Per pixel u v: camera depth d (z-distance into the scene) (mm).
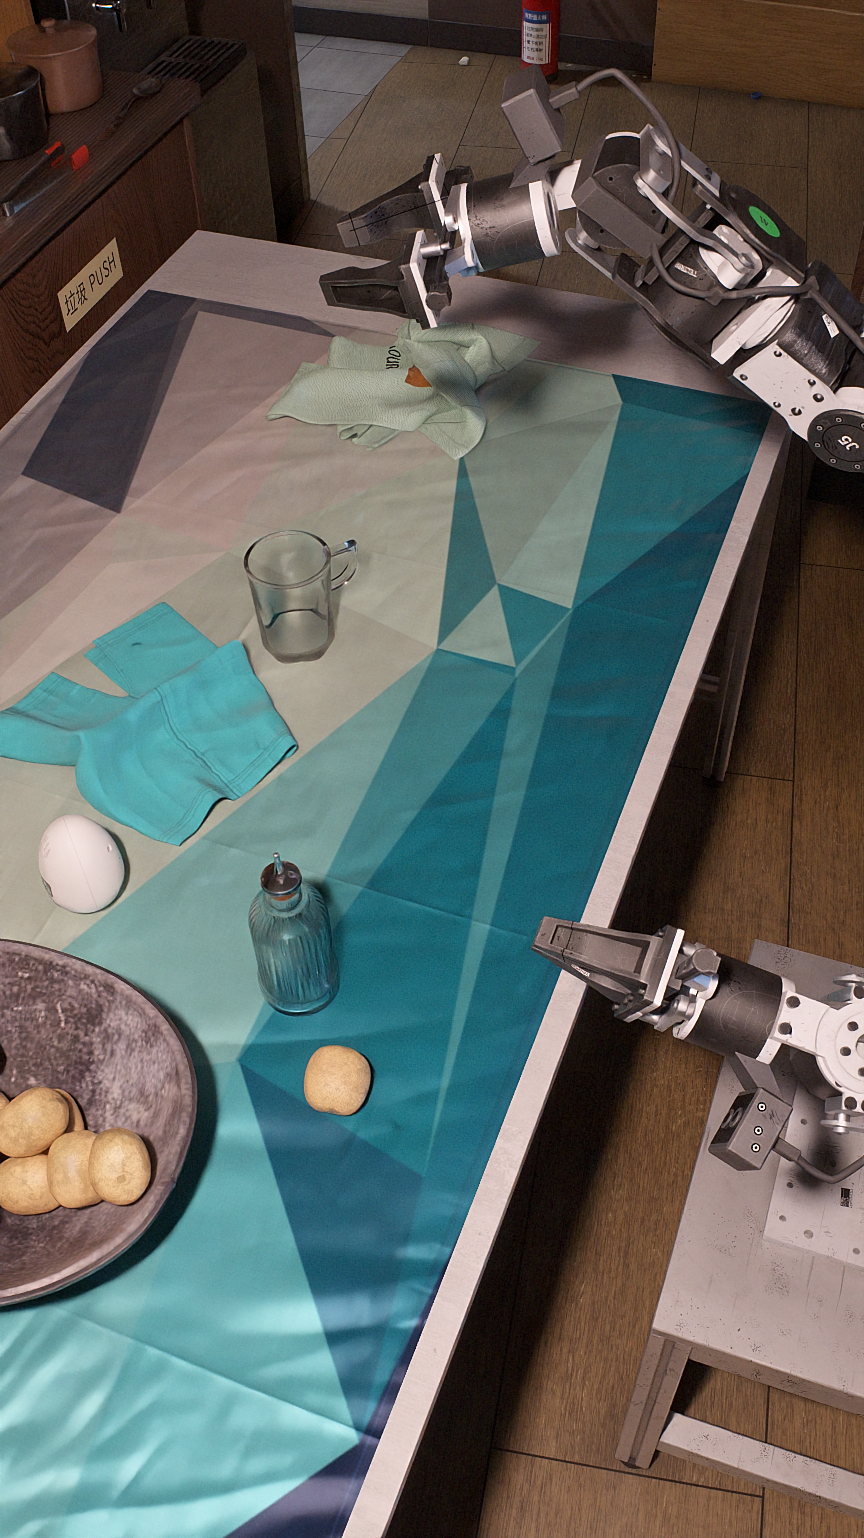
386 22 4250
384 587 1380
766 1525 1536
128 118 1921
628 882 2134
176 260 1822
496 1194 962
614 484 1478
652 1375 1321
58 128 1909
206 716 1264
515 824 1177
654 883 2131
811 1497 1442
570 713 1260
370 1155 984
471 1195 962
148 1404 874
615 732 1243
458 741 1241
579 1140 1856
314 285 1768
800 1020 778
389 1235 944
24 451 1550
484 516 1448
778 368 884
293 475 1504
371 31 4288
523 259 884
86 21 2139
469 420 1523
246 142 2468
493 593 1369
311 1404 872
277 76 3274
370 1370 885
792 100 3944
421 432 1549
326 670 1305
